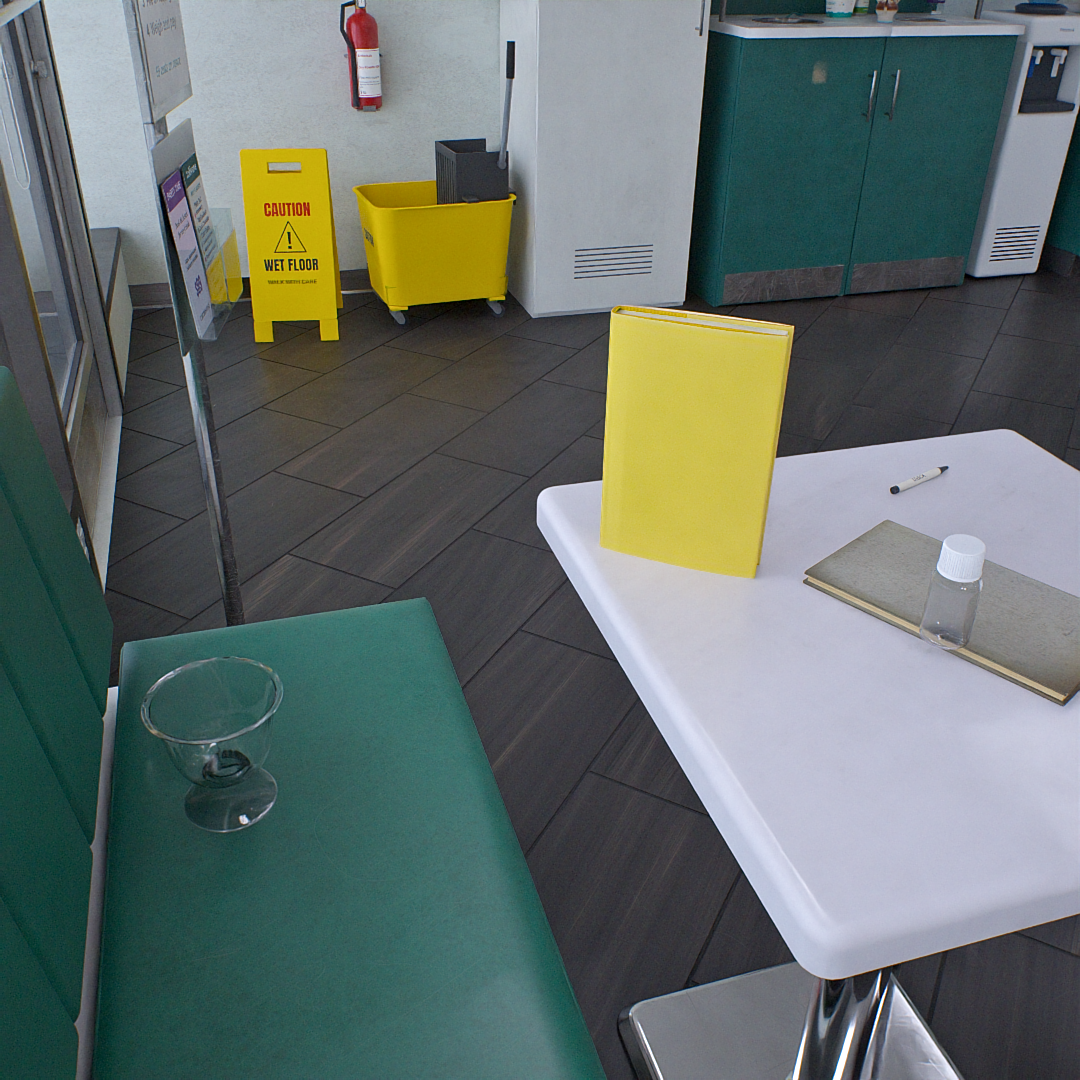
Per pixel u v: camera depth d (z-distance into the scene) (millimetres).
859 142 3798
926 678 804
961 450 1154
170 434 2940
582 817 1710
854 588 889
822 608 884
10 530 1004
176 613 2191
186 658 1327
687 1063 1315
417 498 2639
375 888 1021
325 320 3581
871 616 875
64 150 2663
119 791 1131
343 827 1086
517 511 2589
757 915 1547
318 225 3502
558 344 3608
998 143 4079
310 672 1309
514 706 1949
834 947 603
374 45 3558
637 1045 1341
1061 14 3929
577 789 1765
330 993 920
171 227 1405
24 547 1036
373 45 3555
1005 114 4023
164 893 1009
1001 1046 1372
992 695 787
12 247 1783
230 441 2908
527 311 3899
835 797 693
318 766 1163
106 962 948
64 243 2689
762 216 3831
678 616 870
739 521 896
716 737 742
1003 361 3530
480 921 986
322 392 3216
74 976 872
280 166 3767
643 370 862
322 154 3448
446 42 3724
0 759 828
